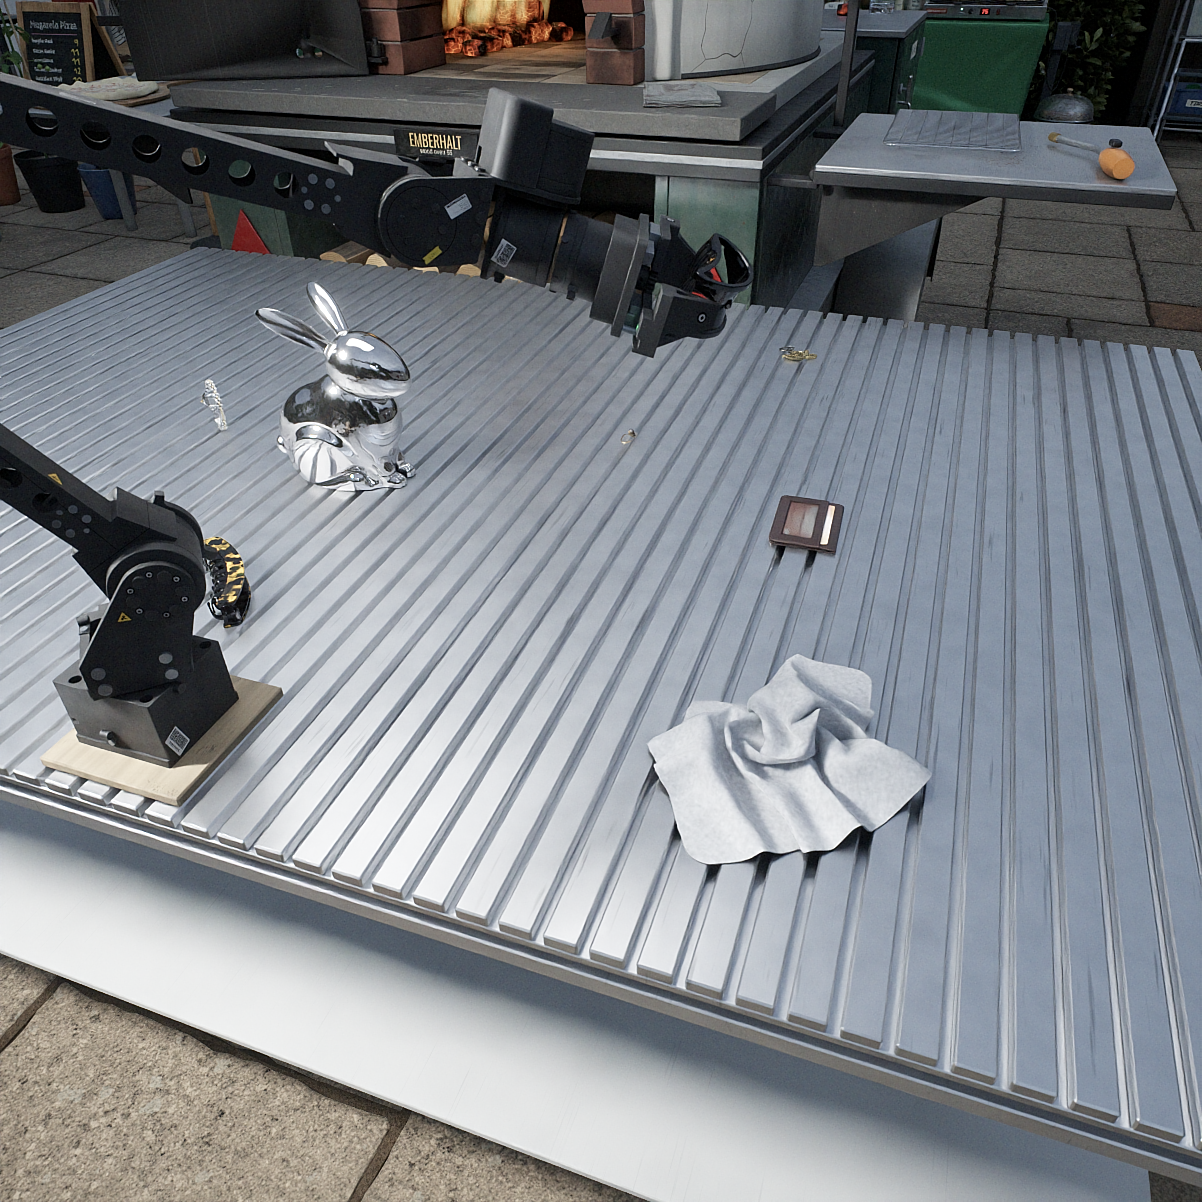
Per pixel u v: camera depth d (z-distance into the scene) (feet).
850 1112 3.424
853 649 2.941
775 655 2.897
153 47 6.918
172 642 2.364
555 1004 3.774
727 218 6.248
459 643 2.955
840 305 8.304
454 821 2.429
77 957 3.967
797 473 3.814
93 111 1.771
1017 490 3.685
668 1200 3.198
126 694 2.401
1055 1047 1.894
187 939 4.031
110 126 1.794
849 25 6.963
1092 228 15.381
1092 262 13.935
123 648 2.320
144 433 4.171
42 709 2.766
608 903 2.181
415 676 2.830
